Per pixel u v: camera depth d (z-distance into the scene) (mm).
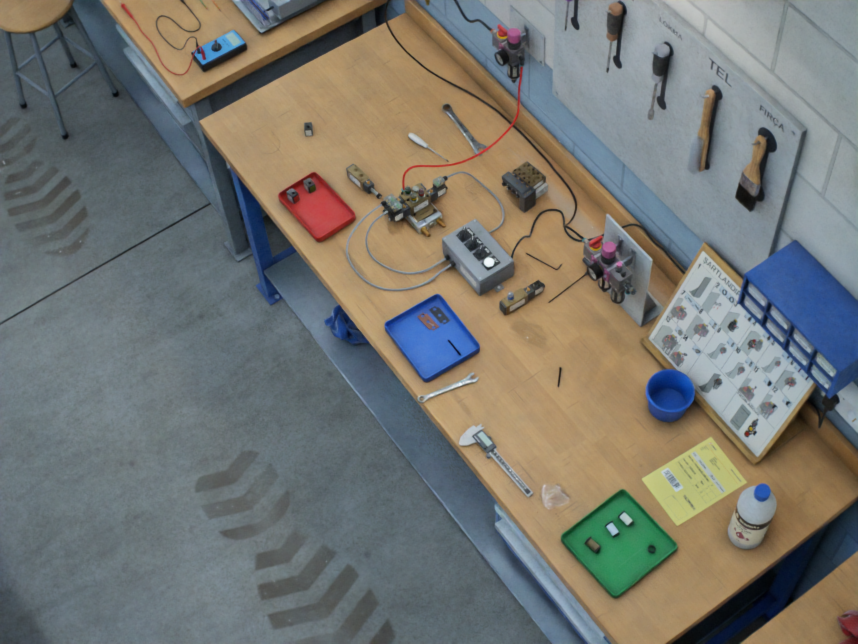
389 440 4245
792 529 3068
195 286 4607
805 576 3710
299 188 3691
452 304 3463
